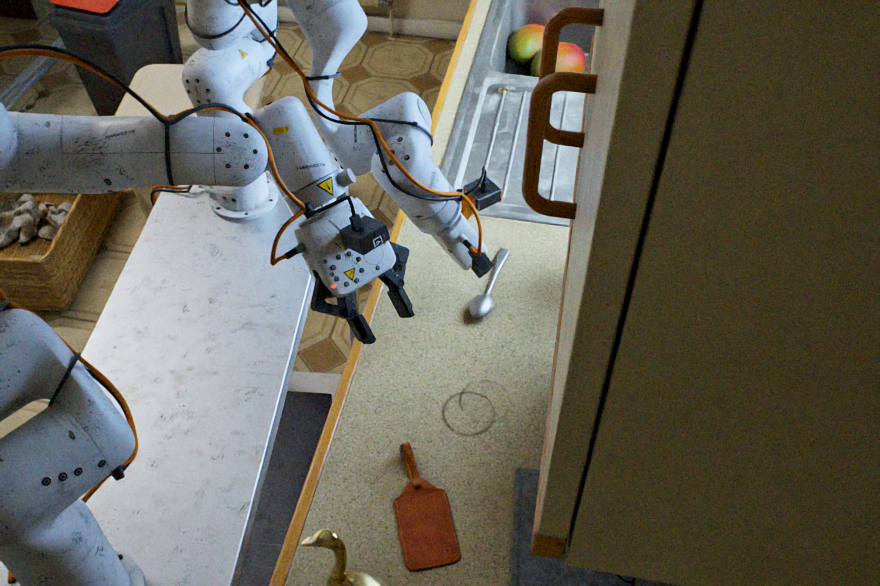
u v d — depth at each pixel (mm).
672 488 423
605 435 401
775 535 436
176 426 1199
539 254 1429
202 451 1170
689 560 470
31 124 865
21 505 790
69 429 826
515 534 1059
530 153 596
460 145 1642
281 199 1557
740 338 338
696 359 352
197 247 1462
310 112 3299
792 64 251
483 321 1319
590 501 446
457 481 1116
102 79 3068
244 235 1486
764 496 413
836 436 370
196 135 880
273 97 3370
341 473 1123
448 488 1109
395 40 3702
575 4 2141
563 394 388
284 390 1275
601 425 396
